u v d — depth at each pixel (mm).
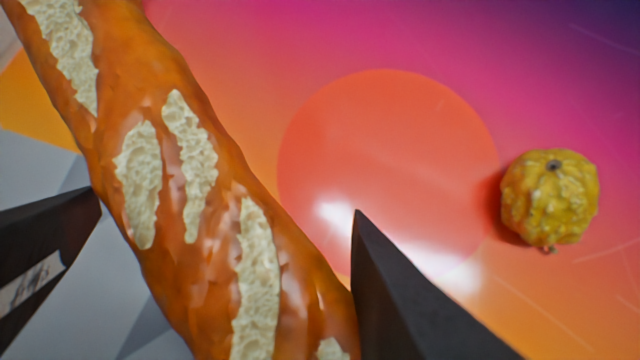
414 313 60
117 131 91
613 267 292
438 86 334
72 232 95
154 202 89
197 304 83
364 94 333
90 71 97
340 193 311
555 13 351
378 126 325
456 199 308
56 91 97
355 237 95
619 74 334
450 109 328
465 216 304
